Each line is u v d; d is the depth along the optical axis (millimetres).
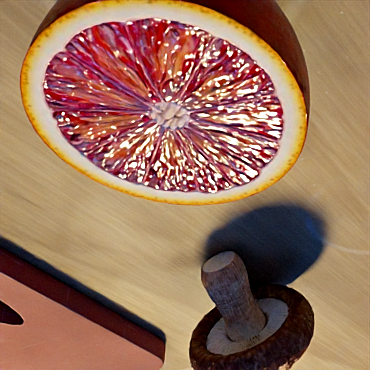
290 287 348
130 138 185
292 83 167
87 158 191
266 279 341
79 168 194
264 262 328
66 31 160
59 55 165
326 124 252
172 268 329
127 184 198
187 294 350
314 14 212
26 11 207
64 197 281
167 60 165
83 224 297
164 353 390
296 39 175
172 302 356
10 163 263
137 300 353
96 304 350
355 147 263
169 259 322
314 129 254
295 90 169
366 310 371
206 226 302
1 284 310
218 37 159
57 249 312
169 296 351
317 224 304
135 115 178
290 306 317
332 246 319
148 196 201
